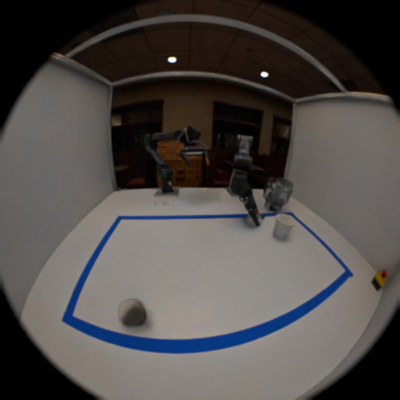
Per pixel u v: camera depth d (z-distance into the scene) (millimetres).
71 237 372
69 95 198
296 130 772
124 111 2248
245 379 80
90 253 332
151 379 72
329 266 310
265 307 236
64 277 210
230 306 248
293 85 1431
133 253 375
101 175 683
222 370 108
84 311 157
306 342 119
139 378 66
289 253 399
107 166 744
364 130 207
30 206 162
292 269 333
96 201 644
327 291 226
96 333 124
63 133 277
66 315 116
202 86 2201
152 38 521
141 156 2893
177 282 304
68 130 302
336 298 190
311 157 689
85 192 531
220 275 332
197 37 630
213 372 104
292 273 319
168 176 796
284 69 1028
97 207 629
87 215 542
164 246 422
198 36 608
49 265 210
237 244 450
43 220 233
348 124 303
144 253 383
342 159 431
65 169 352
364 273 208
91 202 592
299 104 635
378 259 177
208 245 441
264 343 153
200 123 2705
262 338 165
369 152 225
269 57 851
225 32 496
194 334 185
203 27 419
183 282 306
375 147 174
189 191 902
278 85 1674
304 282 280
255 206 589
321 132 536
